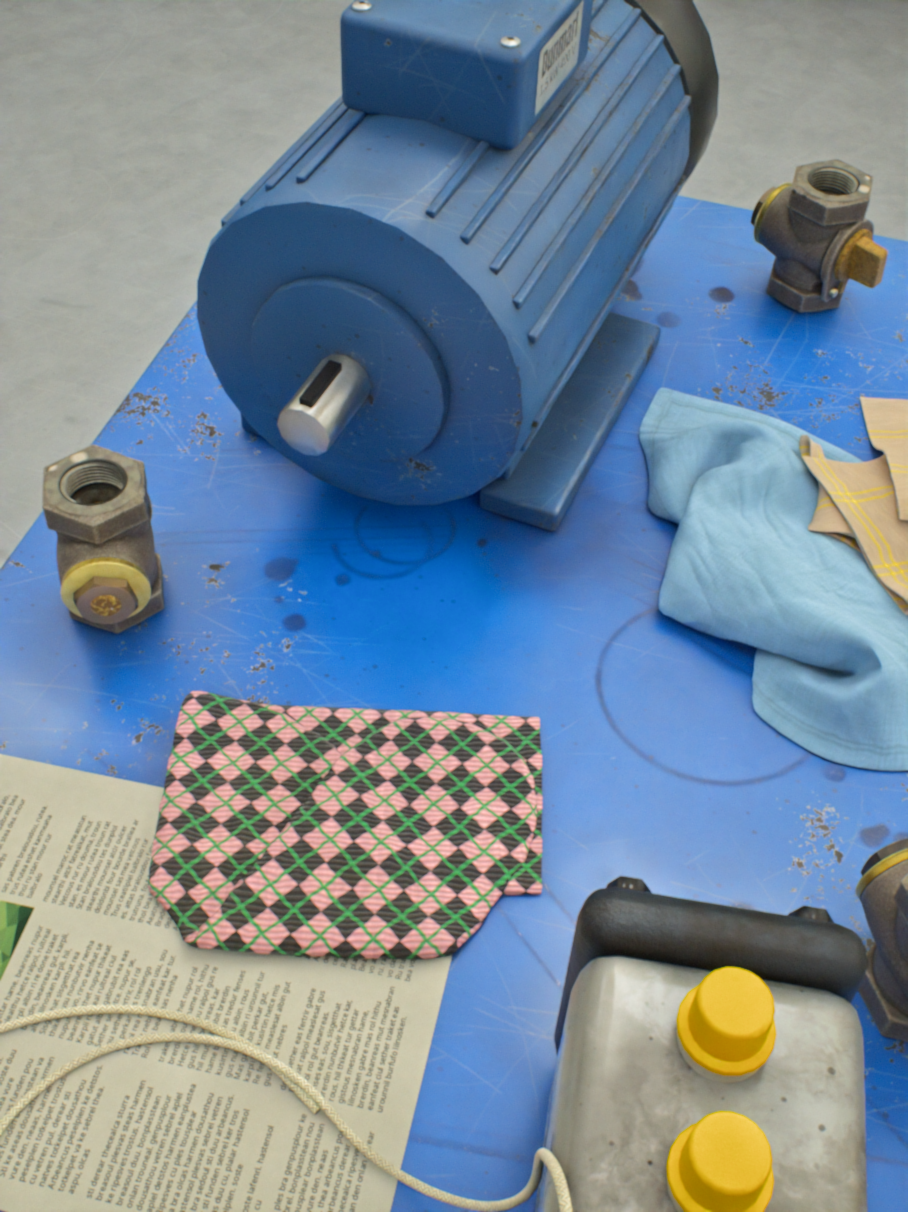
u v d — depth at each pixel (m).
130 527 0.591
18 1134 0.482
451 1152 0.484
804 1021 0.400
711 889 0.555
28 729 0.594
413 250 0.545
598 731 0.603
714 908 0.423
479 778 0.578
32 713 0.600
